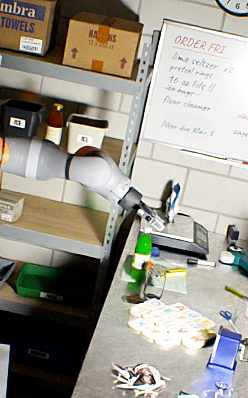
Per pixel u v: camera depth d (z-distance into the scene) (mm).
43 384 3983
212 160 3905
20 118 3561
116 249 4145
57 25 3659
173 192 3851
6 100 3637
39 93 3924
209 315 3212
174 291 3351
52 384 3978
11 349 4026
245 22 3708
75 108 3936
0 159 2481
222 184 4010
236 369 2859
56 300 3892
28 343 3993
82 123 3670
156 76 3827
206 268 3645
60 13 3769
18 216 3765
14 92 3932
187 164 3989
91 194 4093
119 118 3934
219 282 3531
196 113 3876
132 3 3723
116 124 3946
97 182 2512
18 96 3938
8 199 3705
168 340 2933
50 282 4079
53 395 4047
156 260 3607
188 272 3562
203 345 2965
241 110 3850
